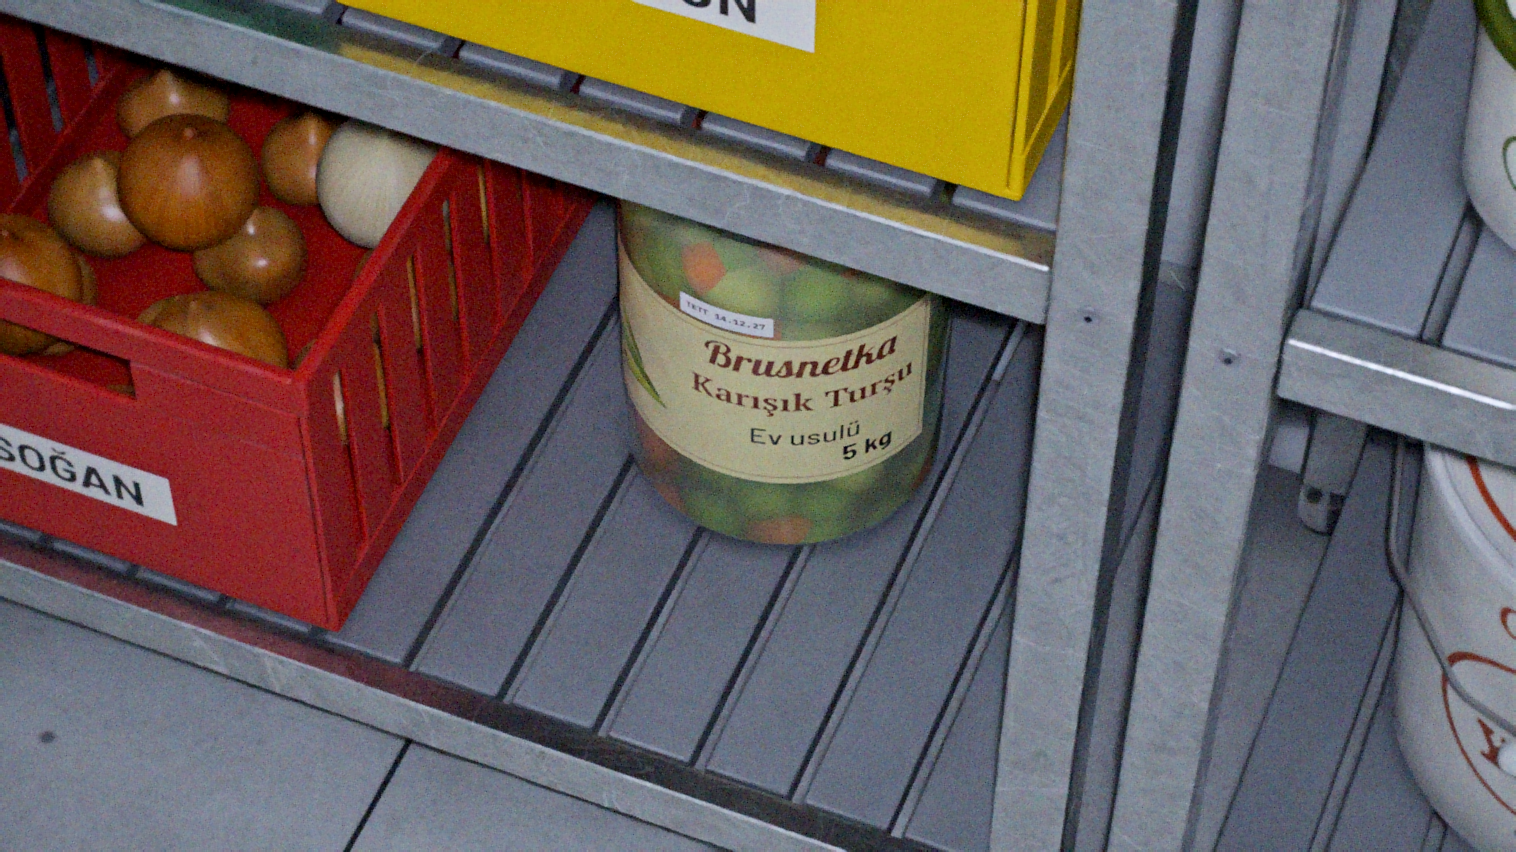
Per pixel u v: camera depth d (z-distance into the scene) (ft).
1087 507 4.512
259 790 6.092
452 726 5.580
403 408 5.607
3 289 5.271
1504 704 5.083
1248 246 4.038
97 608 5.745
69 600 5.762
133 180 5.774
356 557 5.609
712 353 5.419
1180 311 6.134
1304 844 5.414
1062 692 4.837
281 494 5.386
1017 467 5.901
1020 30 4.035
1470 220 5.978
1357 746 6.169
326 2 4.513
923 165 4.265
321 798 6.082
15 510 5.739
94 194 6.026
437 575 5.743
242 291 5.982
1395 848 5.410
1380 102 5.613
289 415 5.217
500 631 5.669
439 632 5.668
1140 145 3.985
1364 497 5.864
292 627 5.678
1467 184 4.292
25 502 5.707
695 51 4.273
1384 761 5.516
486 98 4.408
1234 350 4.179
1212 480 4.374
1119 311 4.208
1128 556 6.442
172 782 6.102
